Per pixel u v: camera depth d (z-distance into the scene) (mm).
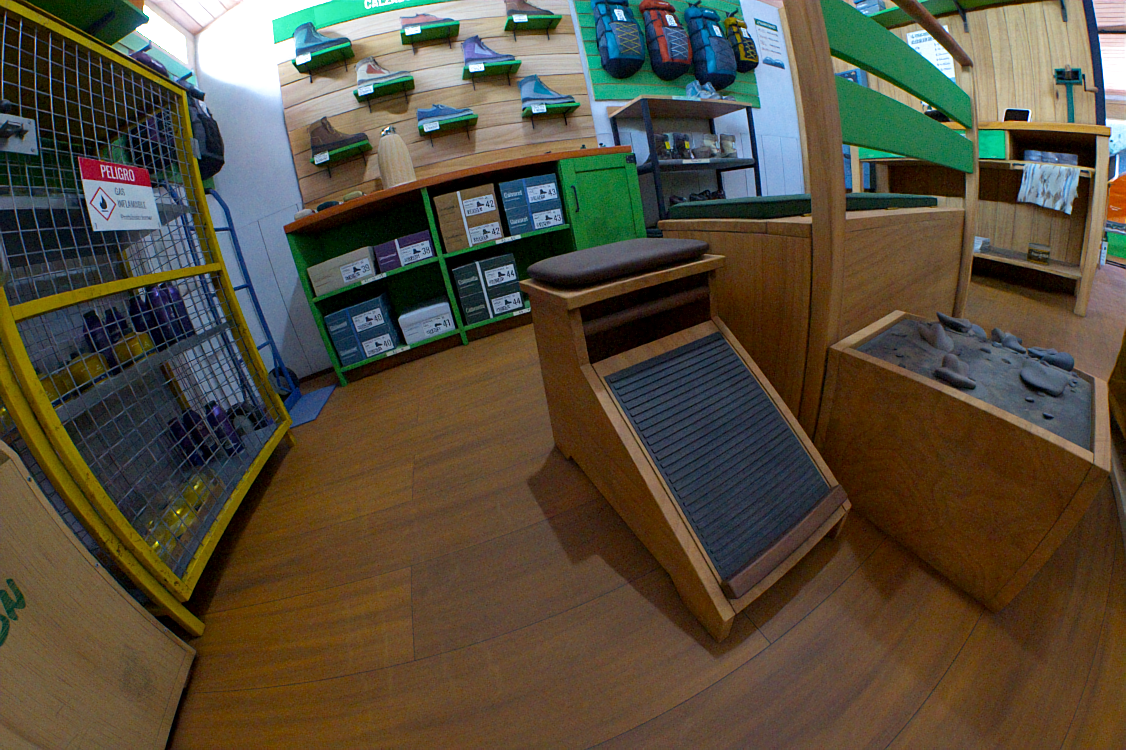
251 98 1092
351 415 1181
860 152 1556
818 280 433
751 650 330
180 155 580
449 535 607
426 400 1175
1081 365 468
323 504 728
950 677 191
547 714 307
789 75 2113
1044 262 832
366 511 692
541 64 1572
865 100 348
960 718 148
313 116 1265
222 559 554
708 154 1768
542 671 361
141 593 328
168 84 438
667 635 379
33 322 268
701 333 541
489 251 1881
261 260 1429
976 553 255
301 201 1419
